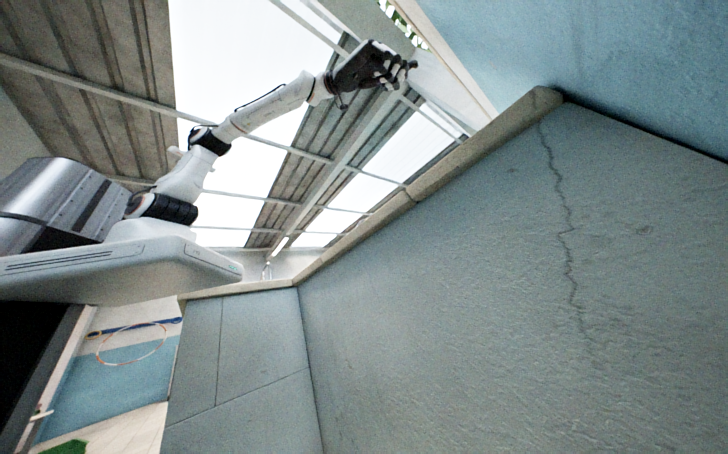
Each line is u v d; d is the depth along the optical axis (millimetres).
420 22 365
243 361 632
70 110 1631
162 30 1350
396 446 393
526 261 264
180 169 553
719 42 105
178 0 1269
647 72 148
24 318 353
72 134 1810
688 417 168
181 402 514
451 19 278
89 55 1376
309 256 6065
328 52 1684
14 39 1244
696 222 174
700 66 121
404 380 395
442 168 353
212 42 1477
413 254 411
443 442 323
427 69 1391
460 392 311
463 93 1157
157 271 379
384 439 418
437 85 1309
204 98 1804
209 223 3615
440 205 374
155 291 476
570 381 222
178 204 514
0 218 366
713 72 119
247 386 598
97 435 1891
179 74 1607
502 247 287
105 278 352
